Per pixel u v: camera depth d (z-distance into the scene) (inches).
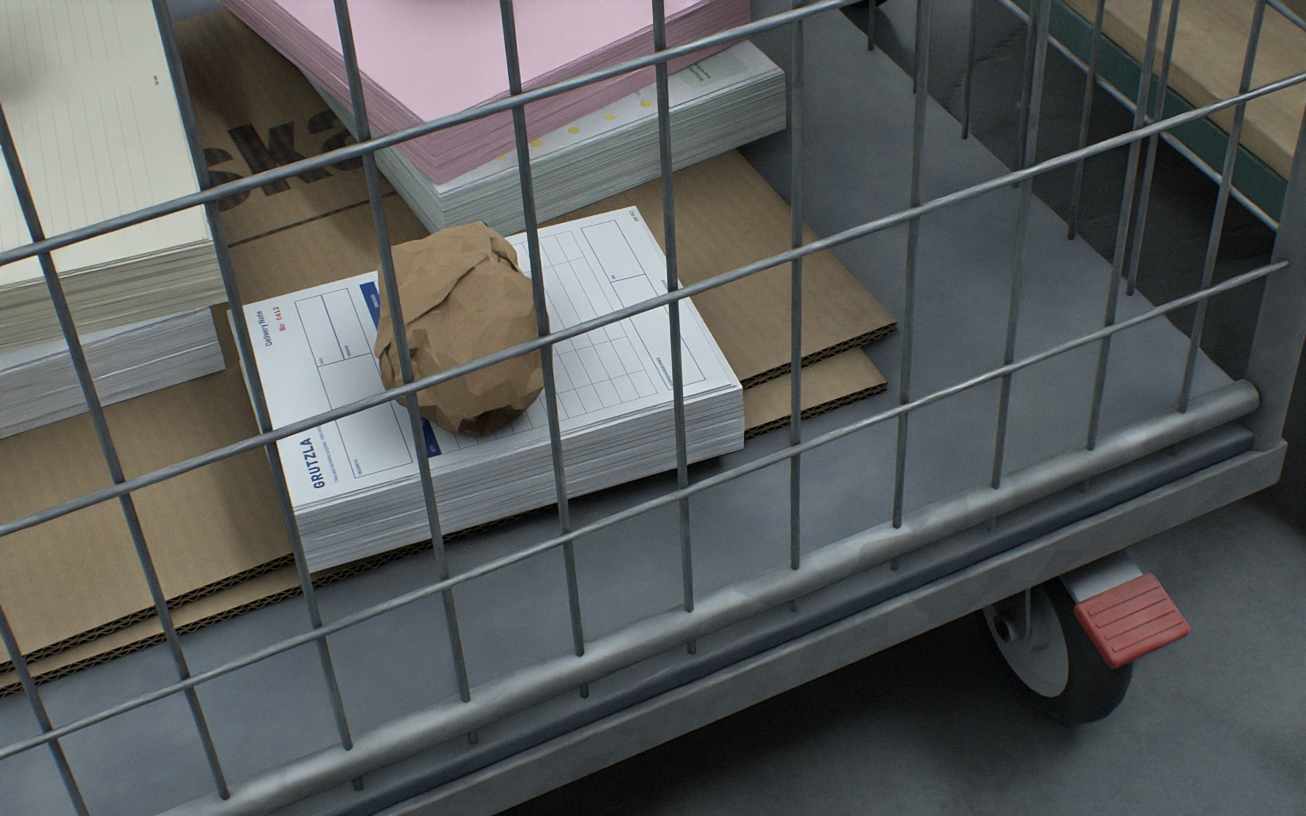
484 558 34.41
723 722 41.26
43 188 36.98
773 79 41.53
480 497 33.77
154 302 36.09
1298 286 33.43
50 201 36.66
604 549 34.44
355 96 22.88
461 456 33.25
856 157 42.71
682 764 40.50
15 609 33.22
